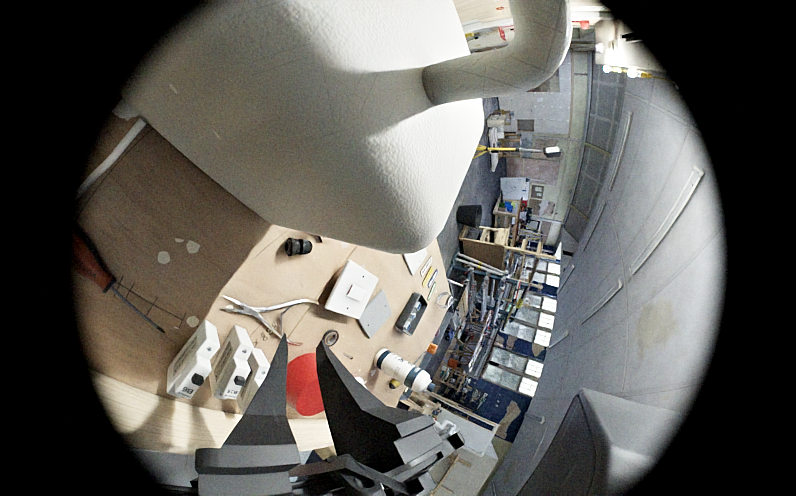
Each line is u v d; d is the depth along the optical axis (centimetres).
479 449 273.4
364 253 34.1
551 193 699.7
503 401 581.2
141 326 8.8
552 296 759.8
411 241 7.0
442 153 6.0
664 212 105.1
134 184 7.0
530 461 231.5
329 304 27.1
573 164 540.1
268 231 19.8
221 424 13.9
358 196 5.1
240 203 16.3
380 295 39.5
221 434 12.5
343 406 8.4
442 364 498.7
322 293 28.4
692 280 59.2
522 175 721.9
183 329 12.8
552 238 872.1
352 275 29.7
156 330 10.2
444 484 251.0
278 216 11.8
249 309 18.8
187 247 12.6
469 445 287.1
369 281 33.3
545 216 807.3
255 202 11.3
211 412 14.3
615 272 226.5
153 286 10.0
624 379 122.4
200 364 10.7
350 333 35.7
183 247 12.2
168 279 11.3
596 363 205.6
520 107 432.7
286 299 23.5
